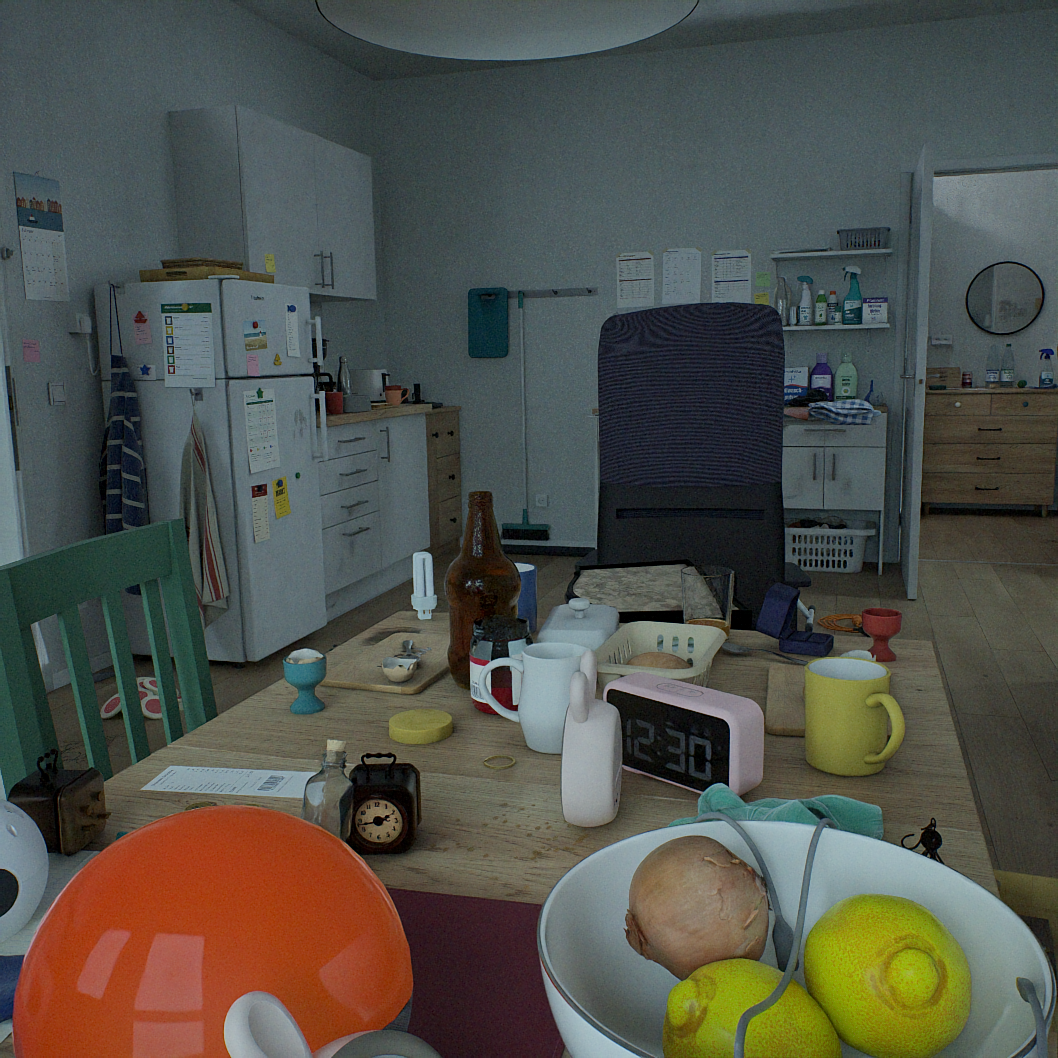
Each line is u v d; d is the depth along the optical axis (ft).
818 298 17.574
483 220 19.629
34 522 11.776
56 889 2.618
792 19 16.637
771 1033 1.501
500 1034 2.003
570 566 18.632
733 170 18.162
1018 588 16.234
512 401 20.024
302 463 13.549
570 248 19.225
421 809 3.043
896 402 17.928
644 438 8.249
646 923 1.711
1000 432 22.718
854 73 17.352
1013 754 9.655
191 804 3.092
